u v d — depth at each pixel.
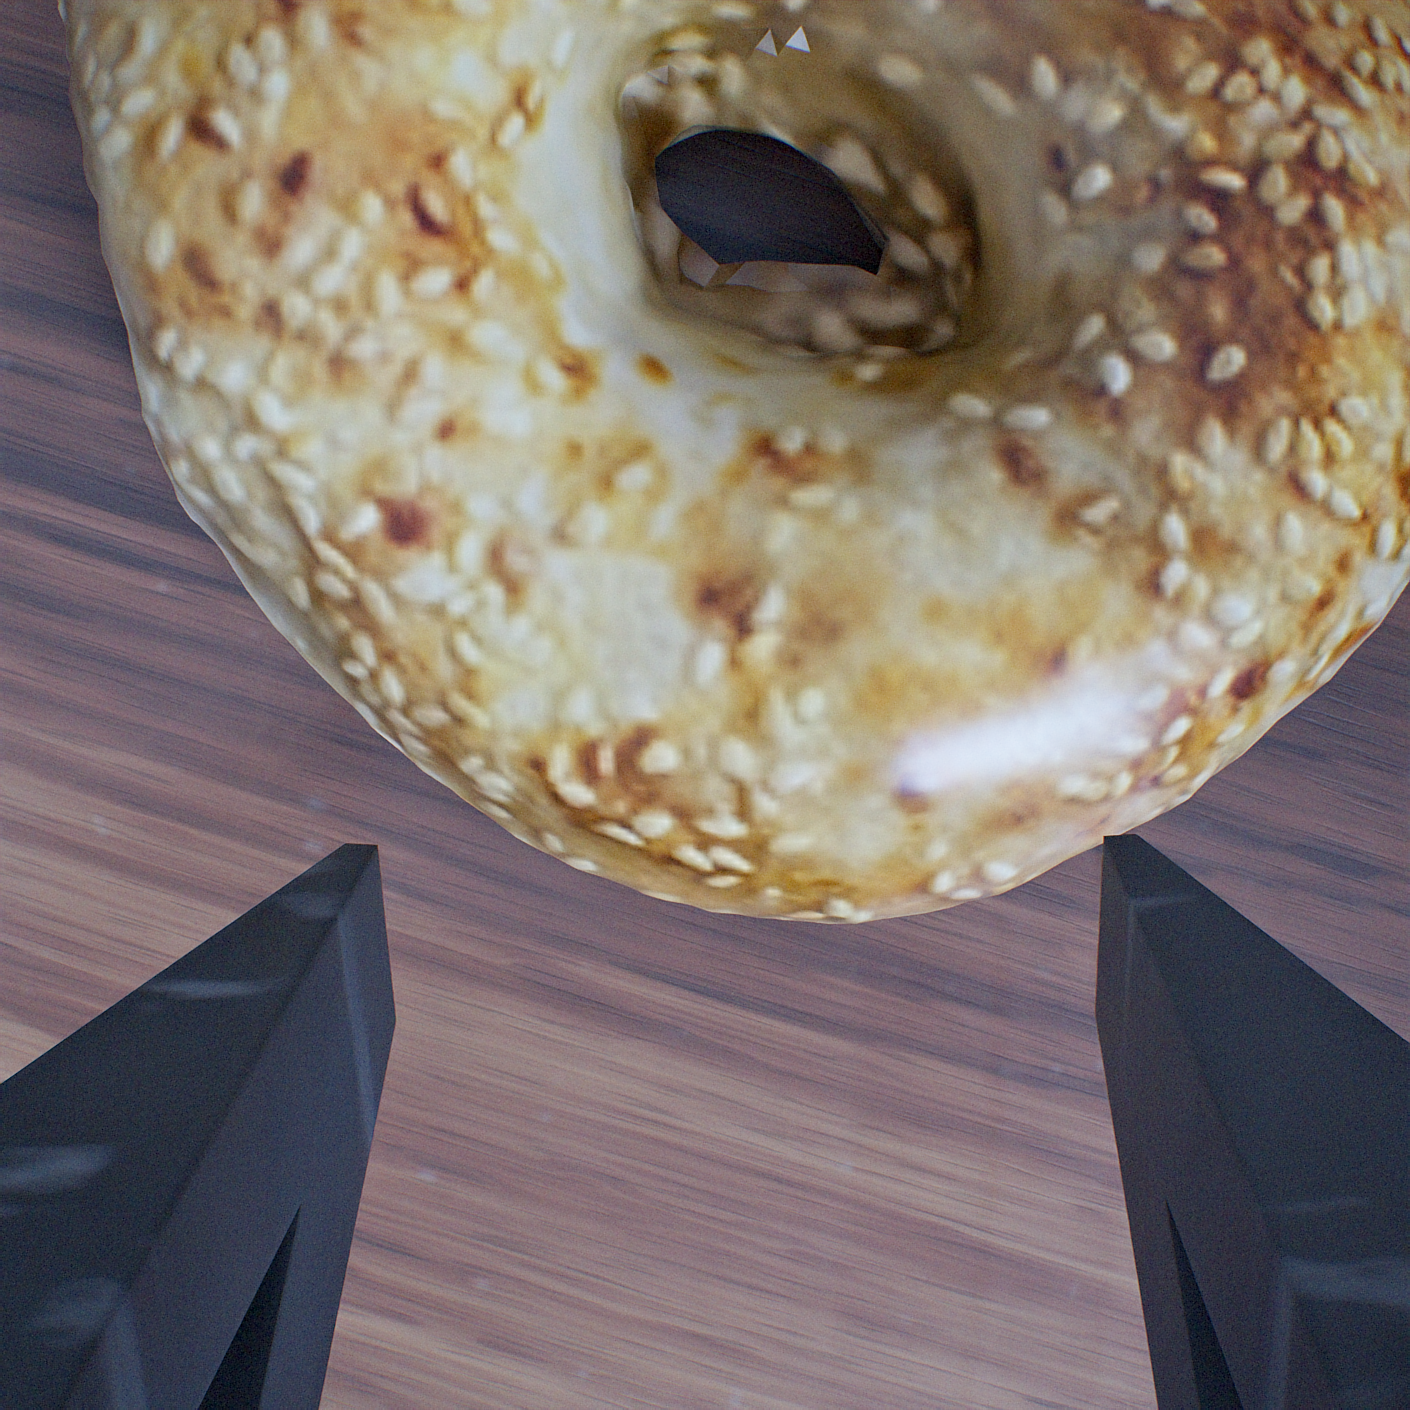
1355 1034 0.135
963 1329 0.248
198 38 0.207
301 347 0.207
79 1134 0.131
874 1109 0.246
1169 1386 0.144
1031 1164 0.247
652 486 0.208
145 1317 0.123
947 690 0.209
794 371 0.216
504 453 0.208
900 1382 0.247
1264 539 0.212
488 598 0.209
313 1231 0.147
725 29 0.217
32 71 0.237
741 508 0.209
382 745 0.241
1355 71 0.216
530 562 0.208
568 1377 0.245
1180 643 0.211
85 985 0.240
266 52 0.206
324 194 0.206
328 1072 0.149
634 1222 0.245
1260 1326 0.124
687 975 0.244
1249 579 0.212
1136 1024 0.148
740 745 0.209
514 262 0.209
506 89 0.209
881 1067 0.246
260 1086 0.138
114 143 0.209
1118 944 0.152
